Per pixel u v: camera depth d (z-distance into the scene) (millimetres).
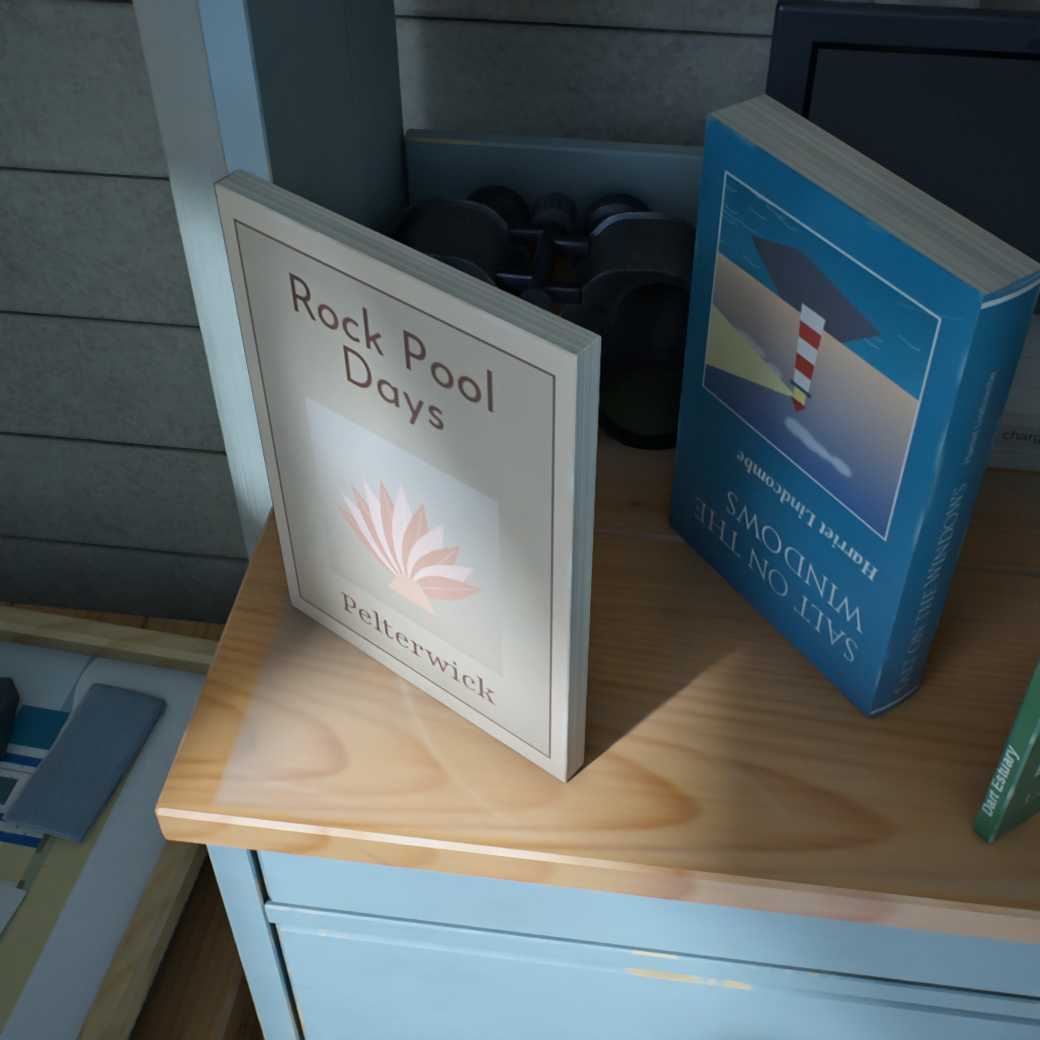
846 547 508
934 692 550
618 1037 631
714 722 540
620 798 516
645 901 547
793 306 479
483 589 479
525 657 486
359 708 546
